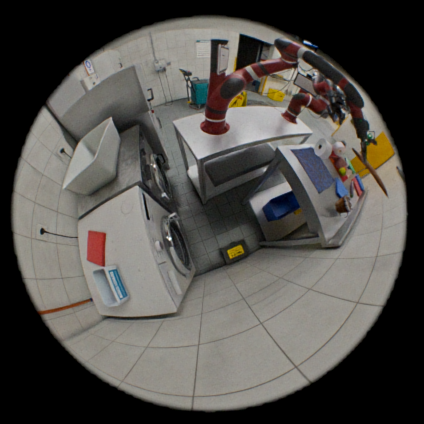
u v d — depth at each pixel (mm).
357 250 187
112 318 373
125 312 335
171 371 90
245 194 1407
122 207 465
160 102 2014
